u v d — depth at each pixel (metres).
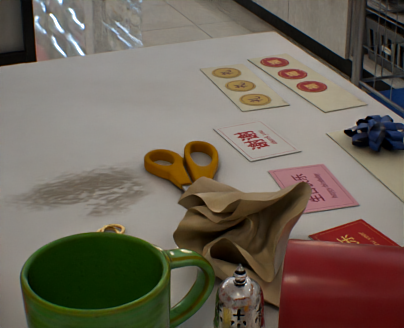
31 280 0.597
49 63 1.179
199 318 0.672
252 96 1.066
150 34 4.038
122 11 4.371
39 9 4.424
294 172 0.887
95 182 0.870
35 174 0.887
